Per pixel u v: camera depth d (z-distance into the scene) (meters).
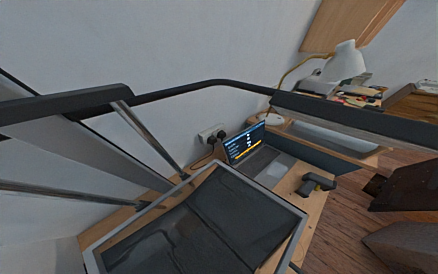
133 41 0.195
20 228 0.262
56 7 0.136
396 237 0.789
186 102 0.349
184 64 0.275
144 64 0.224
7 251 0.259
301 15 0.455
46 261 0.291
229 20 0.280
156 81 0.257
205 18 0.244
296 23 0.466
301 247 0.376
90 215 0.379
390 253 0.756
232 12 0.273
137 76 0.229
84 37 0.161
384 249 0.779
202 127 0.488
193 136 0.485
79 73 0.178
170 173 0.552
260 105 0.775
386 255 0.779
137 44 0.200
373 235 0.895
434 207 0.706
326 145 0.559
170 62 0.252
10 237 0.260
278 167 0.594
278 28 0.414
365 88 1.101
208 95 0.392
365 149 0.462
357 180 1.294
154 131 0.338
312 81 0.920
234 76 0.419
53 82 0.167
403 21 1.555
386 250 0.771
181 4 0.205
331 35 0.527
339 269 0.790
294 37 0.523
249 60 0.419
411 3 1.453
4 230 0.244
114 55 0.190
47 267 0.284
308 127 0.548
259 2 0.302
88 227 0.409
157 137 0.360
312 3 0.453
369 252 0.855
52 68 0.160
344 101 0.927
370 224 0.985
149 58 0.223
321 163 0.613
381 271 0.785
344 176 1.330
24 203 0.237
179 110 0.351
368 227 0.969
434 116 1.566
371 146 0.449
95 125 0.234
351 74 0.415
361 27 0.468
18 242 0.279
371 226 0.975
